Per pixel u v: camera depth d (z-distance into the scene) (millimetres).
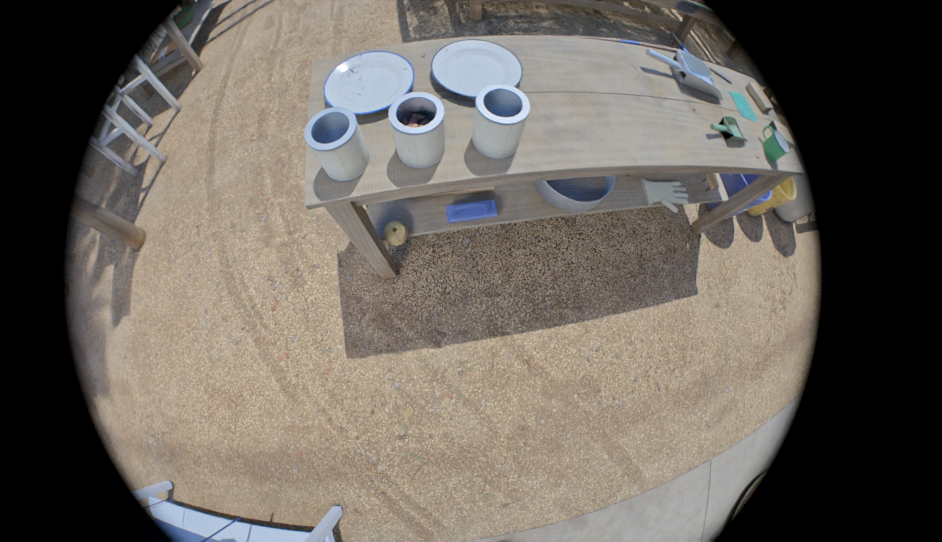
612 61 750
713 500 1111
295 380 1329
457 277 1417
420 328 1373
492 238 1452
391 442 1269
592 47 762
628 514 1147
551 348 1343
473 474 1233
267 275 1434
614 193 1172
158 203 1551
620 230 1454
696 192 1176
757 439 1167
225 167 1578
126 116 1790
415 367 1338
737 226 1455
